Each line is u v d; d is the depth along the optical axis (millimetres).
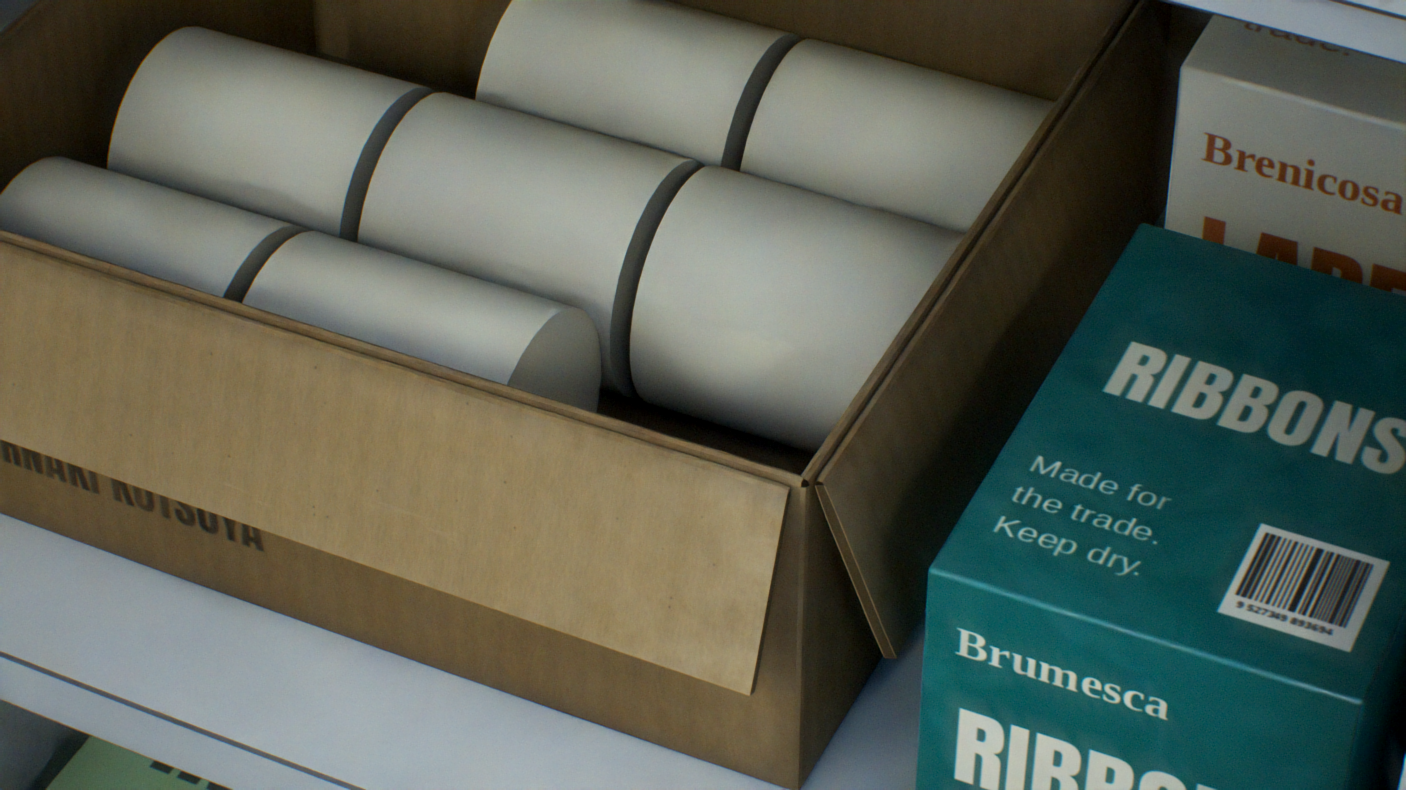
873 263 841
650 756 801
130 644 831
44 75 893
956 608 694
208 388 782
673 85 912
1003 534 700
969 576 689
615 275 859
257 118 900
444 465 760
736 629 739
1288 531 700
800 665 762
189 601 844
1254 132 807
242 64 913
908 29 930
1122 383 740
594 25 926
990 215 806
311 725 809
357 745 804
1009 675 699
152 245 849
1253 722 675
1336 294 766
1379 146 793
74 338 795
